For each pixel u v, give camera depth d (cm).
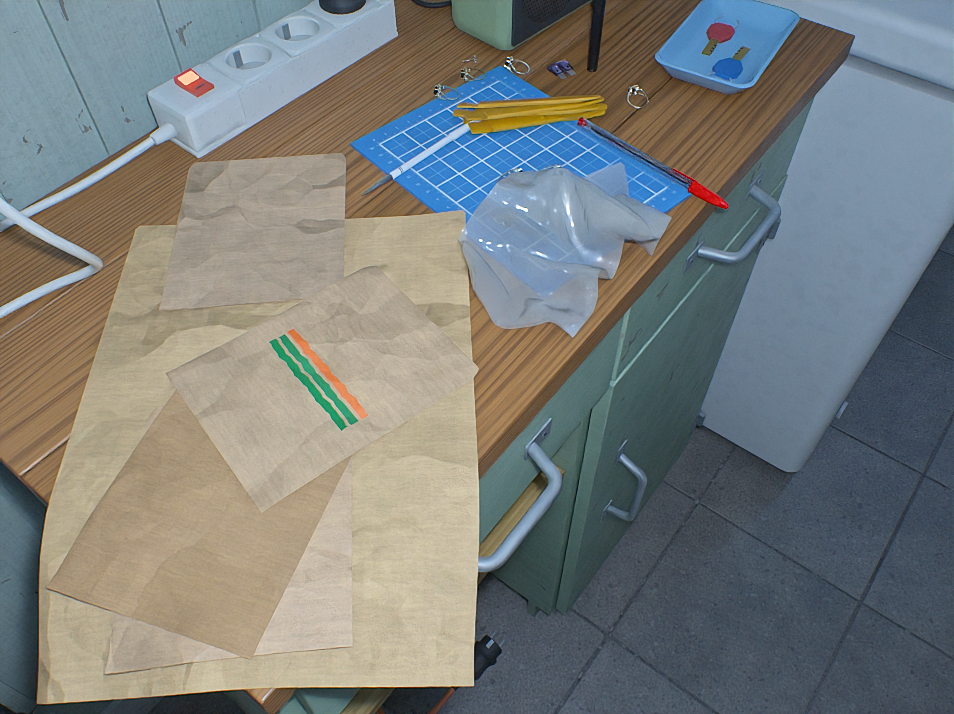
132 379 54.1
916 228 96.4
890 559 136.1
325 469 49.2
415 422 51.7
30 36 60.5
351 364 54.5
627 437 92.3
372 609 44.6
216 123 68.2
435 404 52.5
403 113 72.3
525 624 130.0
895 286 103.6
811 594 132.5
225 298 58.4
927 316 169.2
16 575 86.9
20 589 88.4
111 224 63.7
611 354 68.3
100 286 59.6
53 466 50.1
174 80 67.8
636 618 130.4
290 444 50.4
